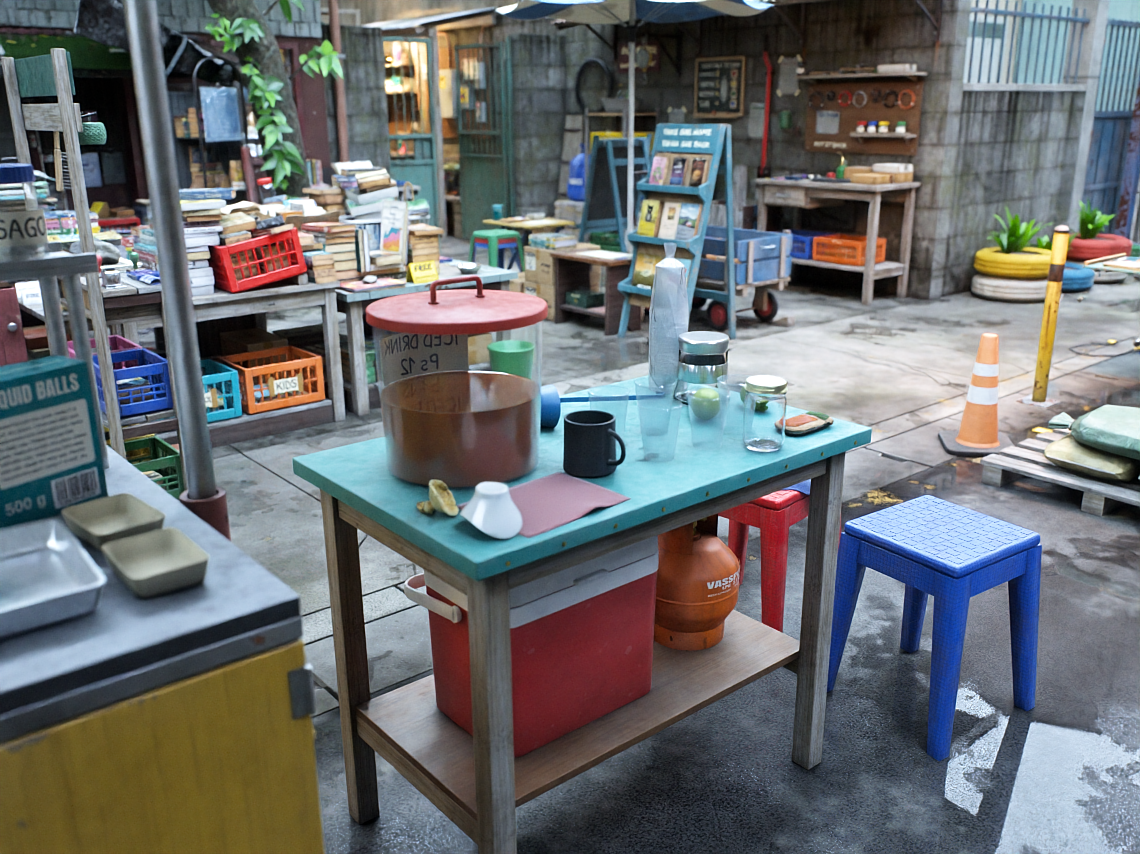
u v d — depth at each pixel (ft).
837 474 6.321
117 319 10.279
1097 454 11.323
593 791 6.737
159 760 3.377
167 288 4.210
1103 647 8.463
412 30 31.713
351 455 5.841
